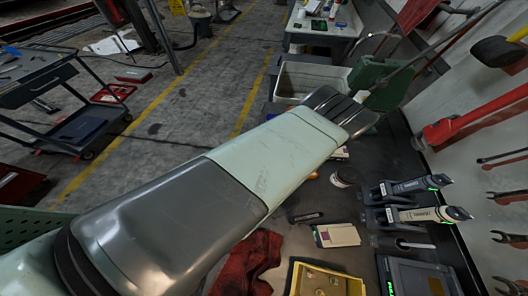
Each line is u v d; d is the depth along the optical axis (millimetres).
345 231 488
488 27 541
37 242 64
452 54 638
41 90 1143
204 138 1840
